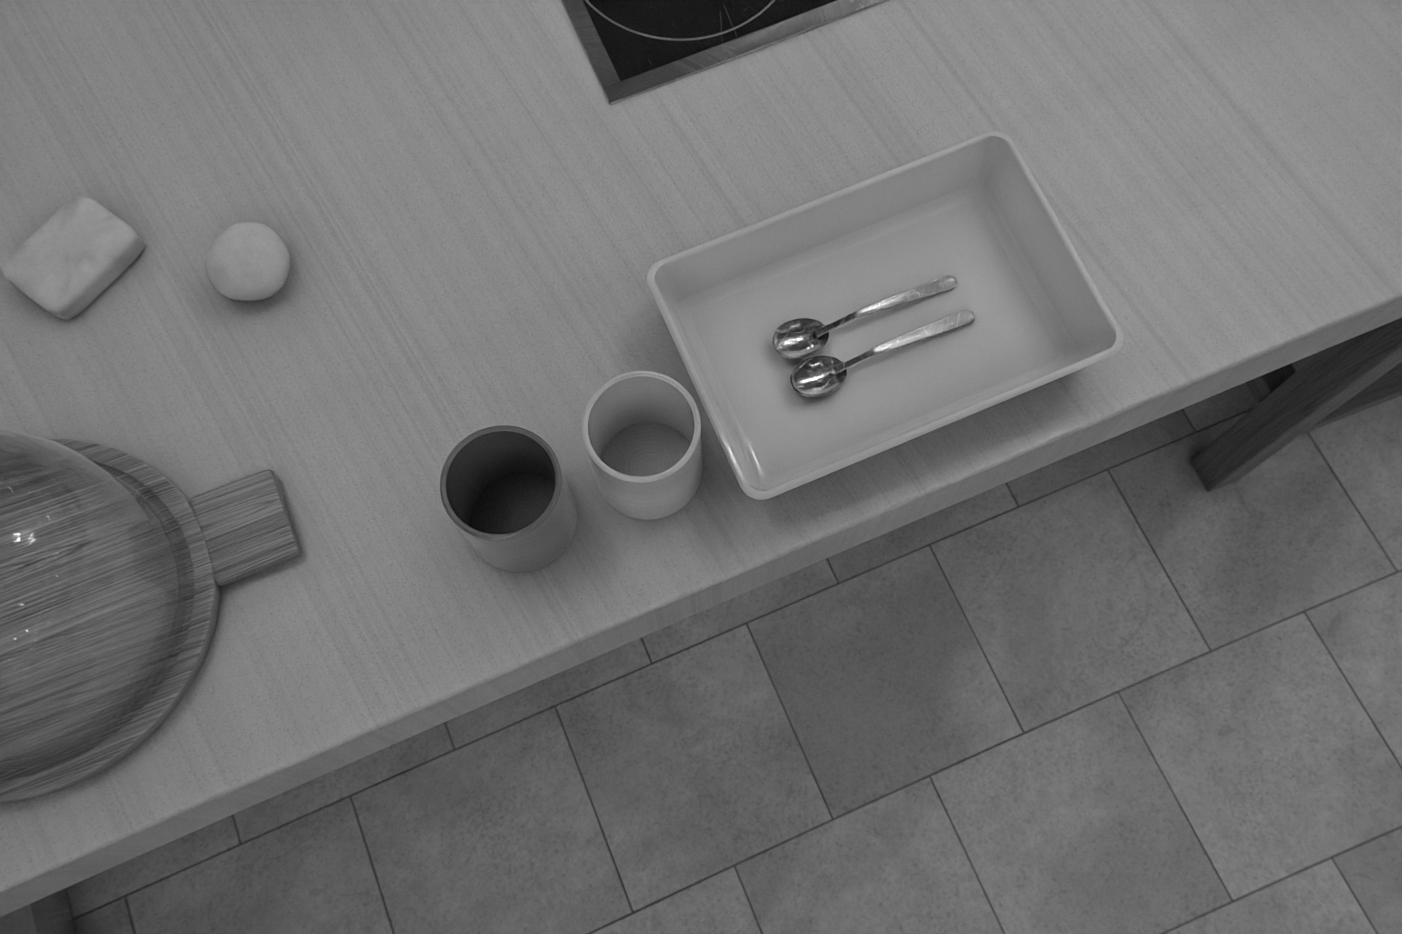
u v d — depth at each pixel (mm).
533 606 891
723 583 907
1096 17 1045
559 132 1009
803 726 1775
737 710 1781
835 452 922
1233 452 1772
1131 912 1707
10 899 865
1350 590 1844
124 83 1016
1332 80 1027
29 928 1583
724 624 1819
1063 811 1745
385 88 1019
